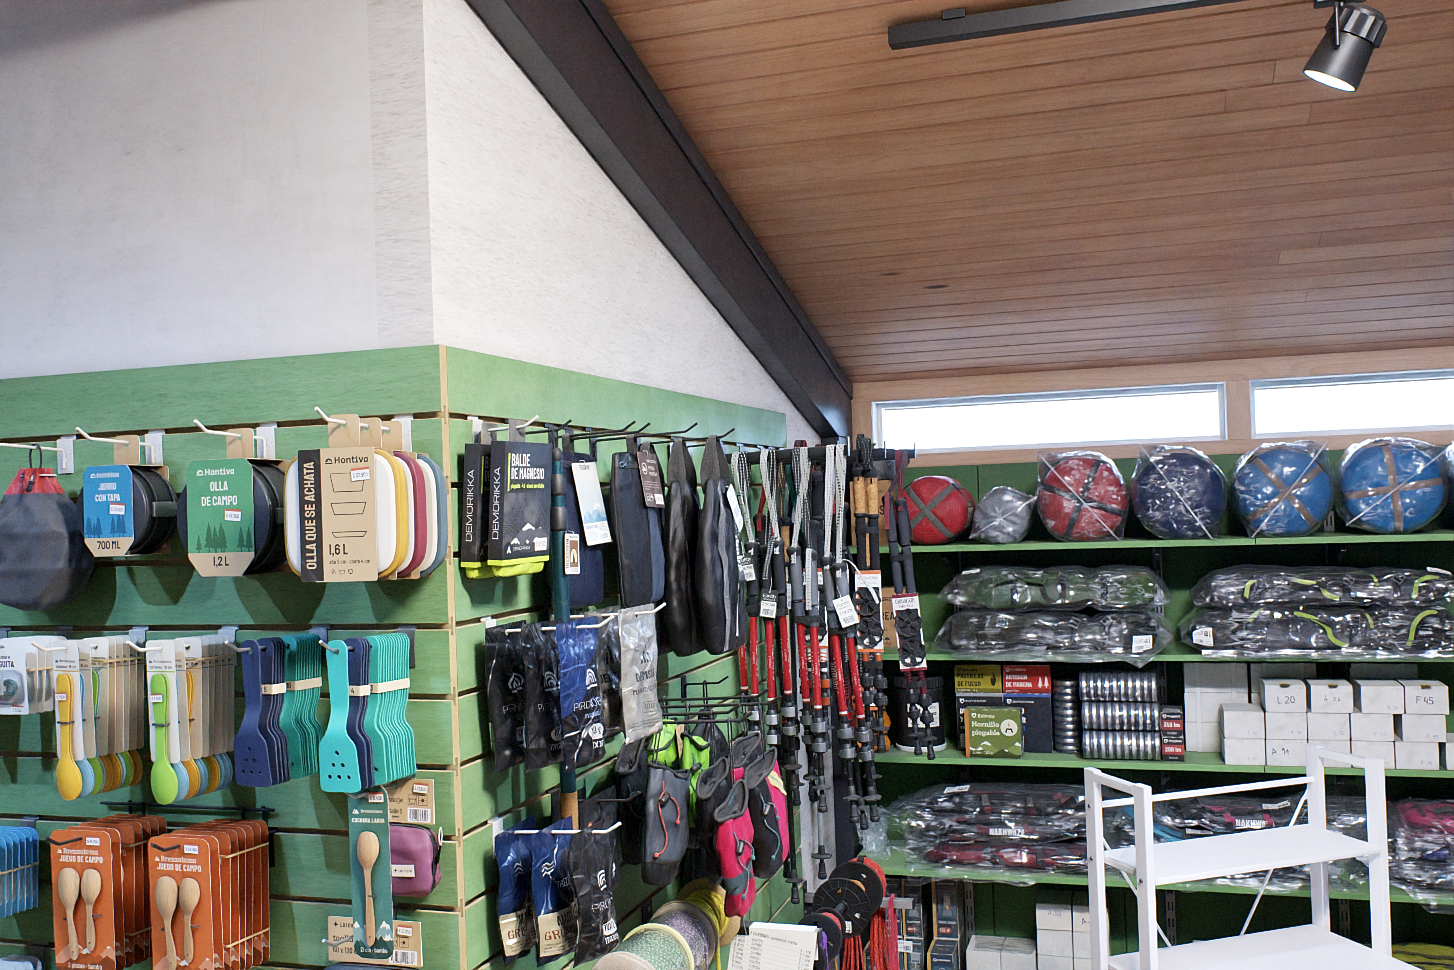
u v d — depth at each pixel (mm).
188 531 1844
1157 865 2875
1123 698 3679
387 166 1889
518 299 2126
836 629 2962
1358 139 2684
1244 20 2316
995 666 3878
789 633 3358
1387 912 2963
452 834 1838
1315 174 2823
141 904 1903
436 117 1897
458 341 1934
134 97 2026
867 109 2652
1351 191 2888
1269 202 2953
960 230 3156
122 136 2033
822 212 3097
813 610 2983
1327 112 2588
